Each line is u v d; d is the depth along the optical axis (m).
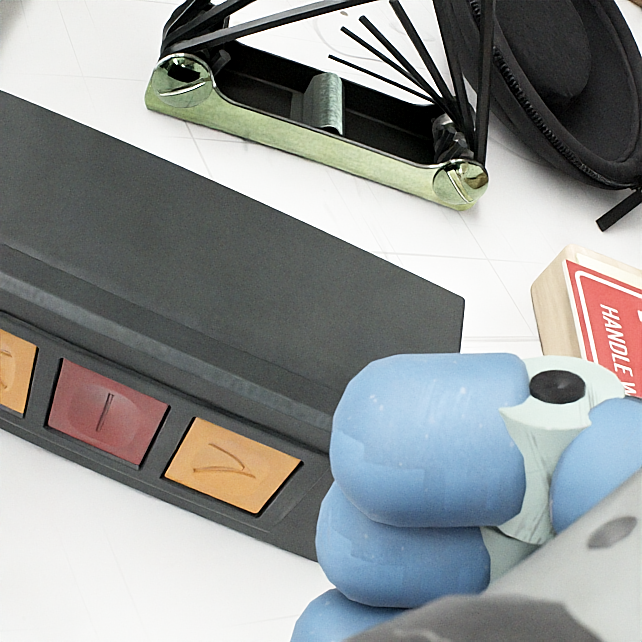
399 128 0.249
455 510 0.067
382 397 0.068
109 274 0.121
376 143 0.240
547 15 0.274
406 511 0.068
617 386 0.066
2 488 0.140
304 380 0.125
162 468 0.140
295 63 0.231
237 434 0.128
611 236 0.269
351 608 0.082
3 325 0.119
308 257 0.140
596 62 0.307
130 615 0.137
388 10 0.298
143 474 0.143
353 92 0.239
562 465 0.062
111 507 0.147
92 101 0.205
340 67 0.259
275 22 0.194
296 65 0.231
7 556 0.133
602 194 0.283
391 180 0.229
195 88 0.201
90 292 0.118
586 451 0.061
